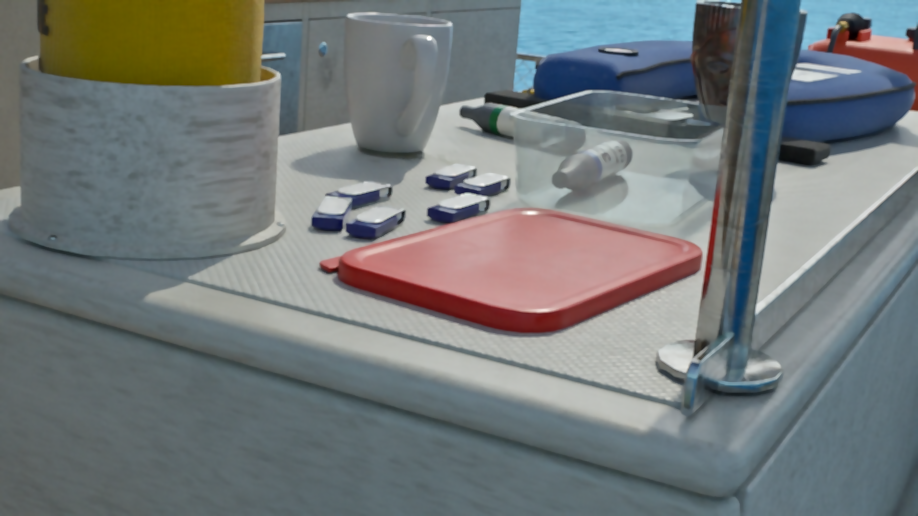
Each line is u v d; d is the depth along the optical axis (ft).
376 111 3.166
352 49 3.156
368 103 3.166
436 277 2.069
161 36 2.091
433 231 2.344
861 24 7.777
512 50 12.443
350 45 3.162
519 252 2.268
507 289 2.035
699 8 3.337
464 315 1.954
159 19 2.083
